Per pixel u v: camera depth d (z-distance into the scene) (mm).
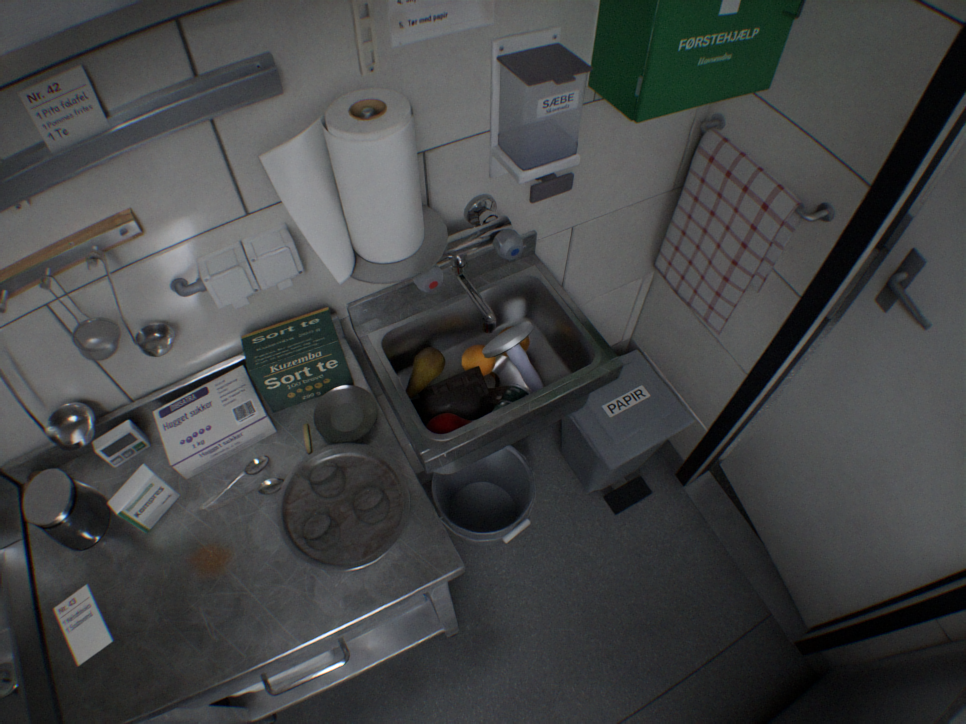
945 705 761
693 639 1575
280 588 806
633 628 1599
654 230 1350
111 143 558
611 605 1637
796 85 876
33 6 222
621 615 1620
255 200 759
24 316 682
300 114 693
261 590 804
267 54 600
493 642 1582
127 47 512
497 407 1074
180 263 769
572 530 1765
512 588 1668
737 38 769
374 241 737
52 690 700
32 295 664
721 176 1045
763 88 897
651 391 1565
